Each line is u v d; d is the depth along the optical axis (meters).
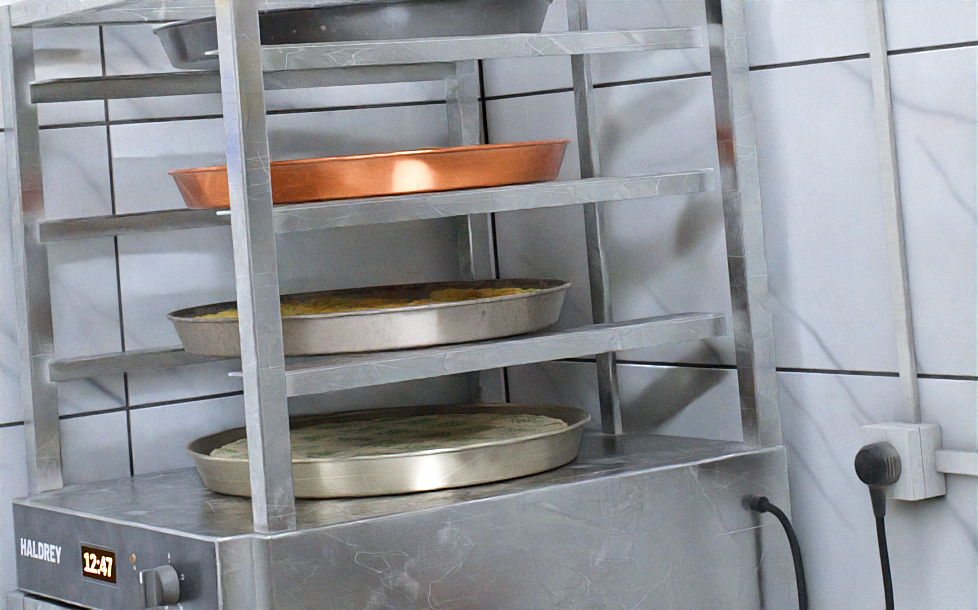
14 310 2.427
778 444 2.275
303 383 2.033
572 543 2.132
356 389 2.638
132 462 2.484
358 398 2.638
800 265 2.321
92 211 2.486
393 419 2.487
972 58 2.123
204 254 2.552
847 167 2.262
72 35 2.494
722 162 2.298
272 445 1.977
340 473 2.141
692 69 2.451
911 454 2.145
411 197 2.112
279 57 2.052
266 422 1.976
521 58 2.704
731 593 2.225
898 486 2.158
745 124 2.292
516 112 2.715
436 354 2.110
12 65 2.388
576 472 2.201
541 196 2.189
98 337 2.475
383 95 2.696
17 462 2.413
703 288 2.446
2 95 2.405
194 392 2.529
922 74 2.175
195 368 2.533
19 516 2.319
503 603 2.086
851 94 2.254
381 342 2.145
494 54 2.176
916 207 2.187
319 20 2.170
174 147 2.545
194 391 2.529
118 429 2.477
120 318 2.493
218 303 2.446
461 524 2.070
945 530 2.168
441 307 2.146
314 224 2.055
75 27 2.497
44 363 2.375
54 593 2.255
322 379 2.044
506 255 2.741
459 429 2.352
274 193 2.175
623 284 2.558
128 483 2.380
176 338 2.524
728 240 2.294
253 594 1.987
